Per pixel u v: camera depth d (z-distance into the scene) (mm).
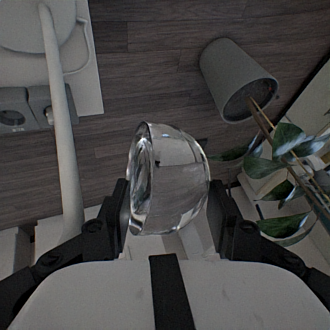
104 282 79
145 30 1164
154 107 1625
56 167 1826
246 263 89
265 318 70
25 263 2420
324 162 2322
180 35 1248
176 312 67
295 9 1368
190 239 2730
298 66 1780
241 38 1394
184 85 1549
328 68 1730
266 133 1135
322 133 1851
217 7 1192
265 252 110
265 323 68
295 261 103
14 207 2103
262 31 1405
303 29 1505
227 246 122
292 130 848
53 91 229
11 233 2370
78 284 78
